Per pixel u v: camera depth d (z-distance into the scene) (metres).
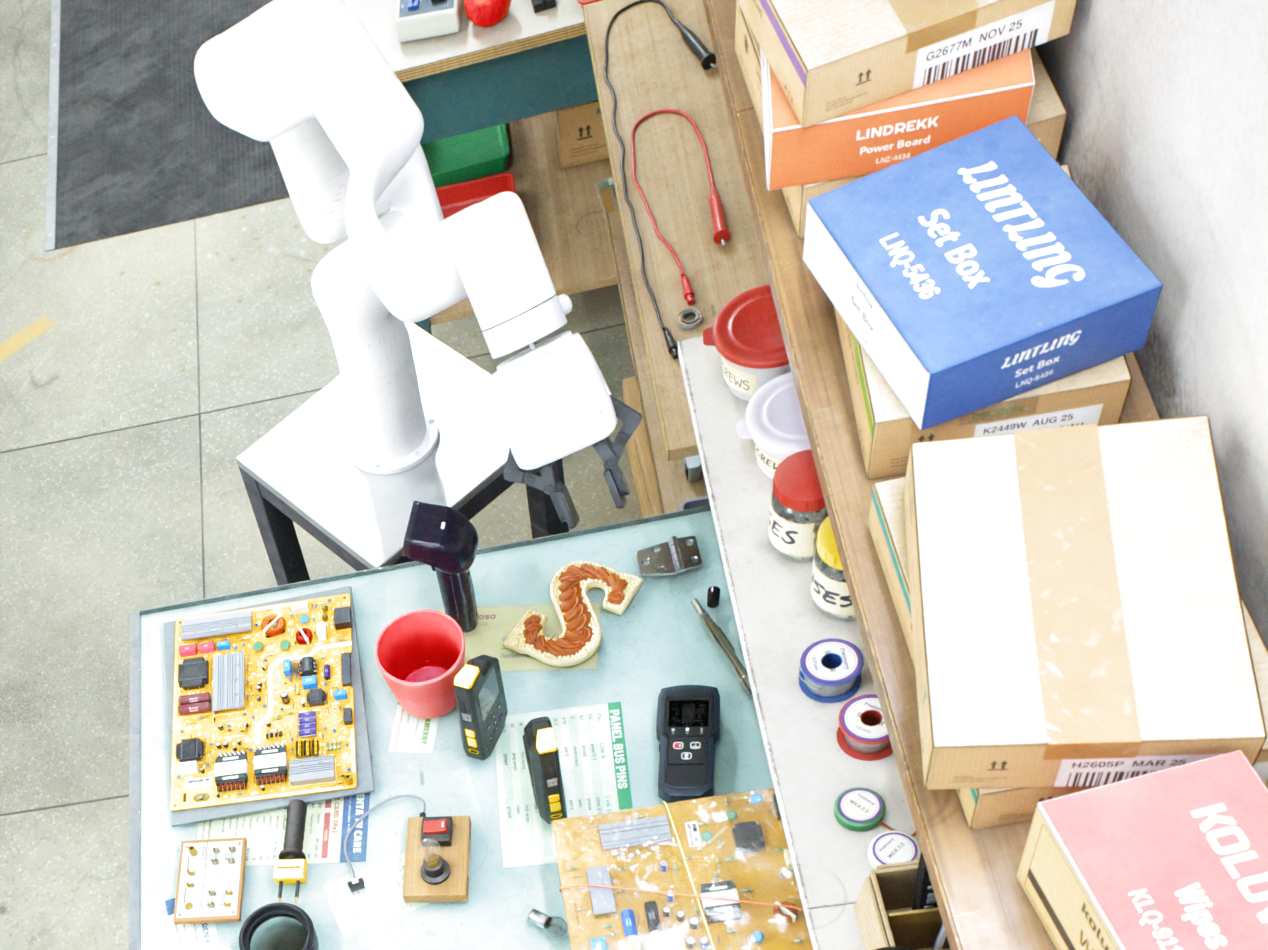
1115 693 1.083
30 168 4.103
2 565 3.477
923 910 1.447
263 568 3.310
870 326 1.289
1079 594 1.124
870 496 1.318
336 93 1.742
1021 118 1.369
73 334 3.780
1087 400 1.259
